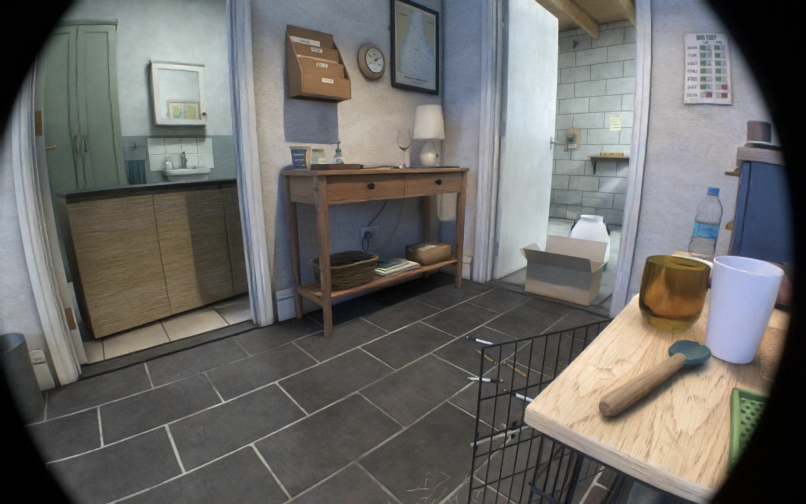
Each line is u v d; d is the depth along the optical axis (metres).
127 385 1.292
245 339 1.699
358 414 1.176
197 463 0.943
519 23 2.207
